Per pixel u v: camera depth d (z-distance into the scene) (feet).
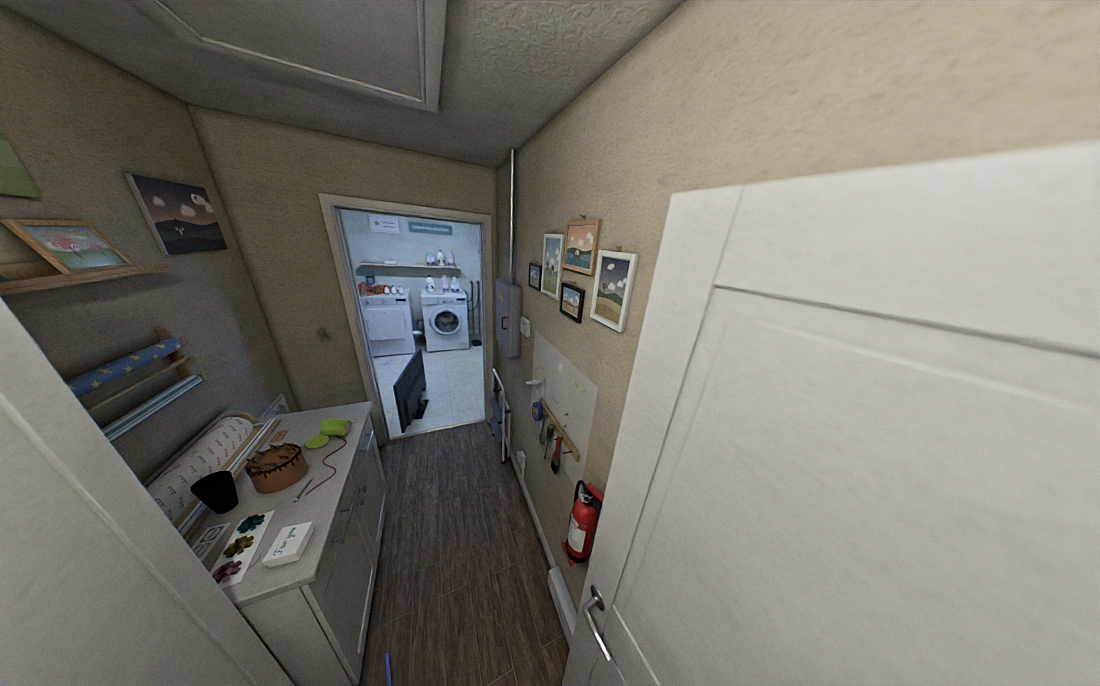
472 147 5.099
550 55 2.383
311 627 2.882
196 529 2.911
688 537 1.536
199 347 4.080
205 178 4.511
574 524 3.192
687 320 1.362
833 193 0.857
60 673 1.324
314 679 3.211
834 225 0.864
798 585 1.085
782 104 1.341
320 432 4.205
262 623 2.601
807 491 1.019
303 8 2.105
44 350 2.477
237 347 4.847
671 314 1.441
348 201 5.557
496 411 7.647
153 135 3.699
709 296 1.254
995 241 0.635
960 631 0.752
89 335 2.807
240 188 4.886
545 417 4.980
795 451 1.037
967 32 0.880
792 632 1.125
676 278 1.387
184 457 3.379
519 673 4.050
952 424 0.721
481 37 2.246
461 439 8.547
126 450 3.028
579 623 2.991
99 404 2.708
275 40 2.520
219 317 4.513
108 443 1.578
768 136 1.407
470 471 7.423
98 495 1.511
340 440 4.292
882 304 0.798
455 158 5.961
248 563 2.673
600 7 1.858
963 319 0.684
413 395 8.974
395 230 13.691
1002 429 0.659
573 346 3.673
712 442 1.333
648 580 1.887
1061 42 0.755
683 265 1.344
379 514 5.484
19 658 1.208
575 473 3.996
